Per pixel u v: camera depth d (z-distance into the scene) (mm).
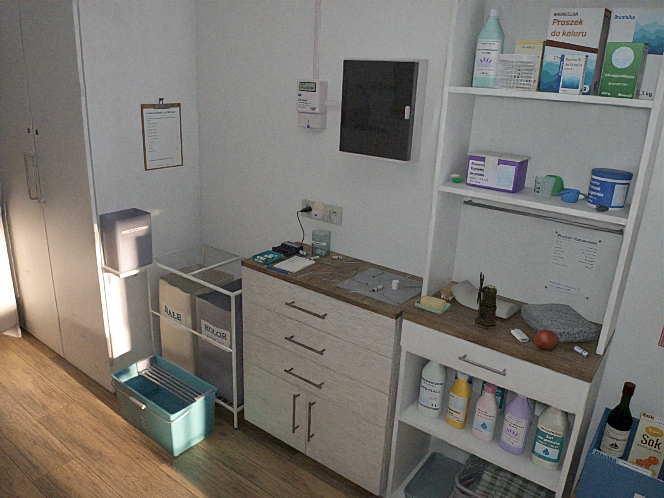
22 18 2307
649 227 1524
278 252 2238
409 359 1808
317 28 2063
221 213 2711
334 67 2074
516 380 1521
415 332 1703
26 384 2668
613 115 1507
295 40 2160
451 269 1935
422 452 2162
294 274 2027
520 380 1513
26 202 2730
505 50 1651
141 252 2381
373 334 1812
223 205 2687
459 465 2120
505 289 1845
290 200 2391
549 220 1656
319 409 2074
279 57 2233
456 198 1817
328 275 2033
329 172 2215
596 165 1568
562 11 1434
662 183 1477
